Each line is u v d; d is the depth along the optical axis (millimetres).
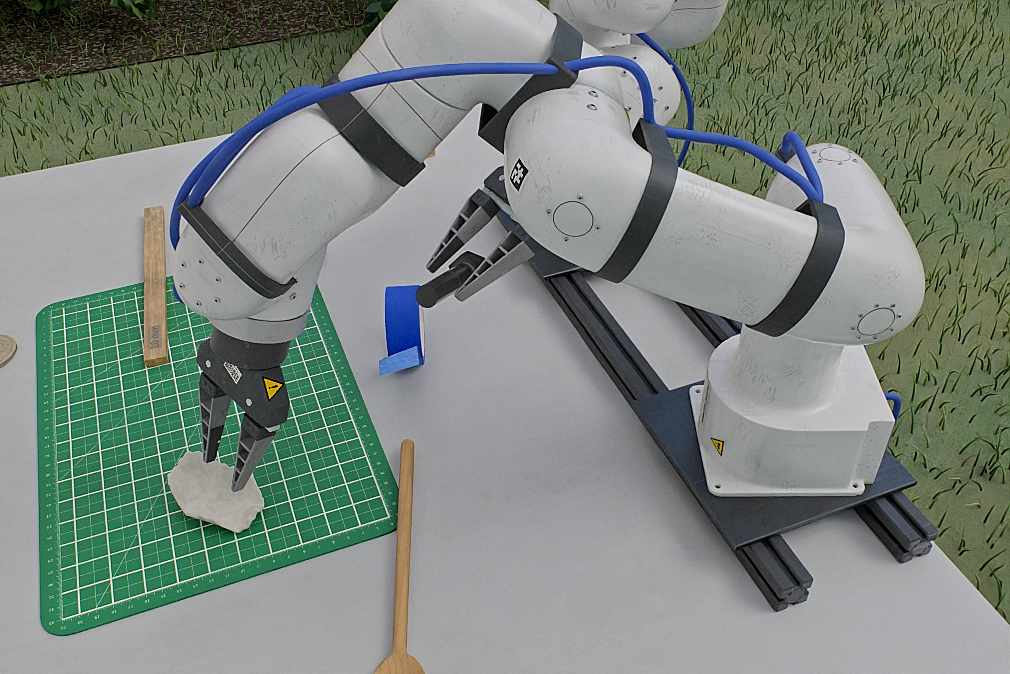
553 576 765
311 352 976
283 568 775
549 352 974
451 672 702
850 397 758
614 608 741
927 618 730
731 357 795
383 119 587
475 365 961
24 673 707
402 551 768
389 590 757
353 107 582
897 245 564
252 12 3525
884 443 754
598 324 960
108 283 1078
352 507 819
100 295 1057
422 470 854
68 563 779
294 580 766
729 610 738
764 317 566
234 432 891
